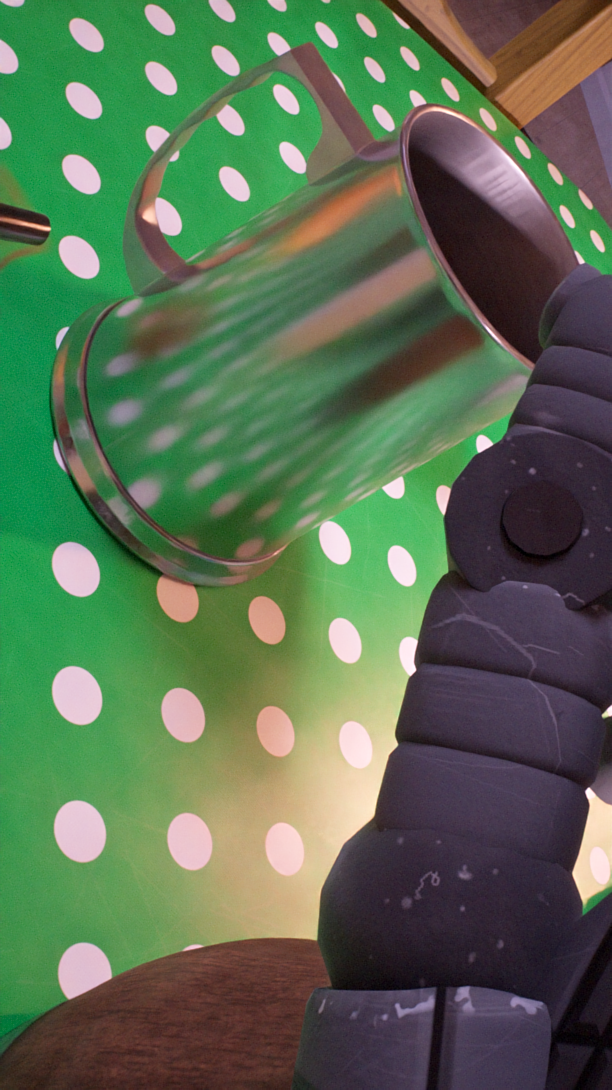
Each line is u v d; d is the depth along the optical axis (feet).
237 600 1.262
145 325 1.107
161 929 1.028
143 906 1.024
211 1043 0.623
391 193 0.918
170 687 1.146
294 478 1.077
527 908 0.234
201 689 1.176
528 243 1.131
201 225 1.463
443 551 1.594
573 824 0.250
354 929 0.240
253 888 1.127
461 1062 0.213
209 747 1.155
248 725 1.205
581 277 0.294
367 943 0.237
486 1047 0.215
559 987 0.226
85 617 1.100
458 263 1.184
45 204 1.265
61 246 1.260
